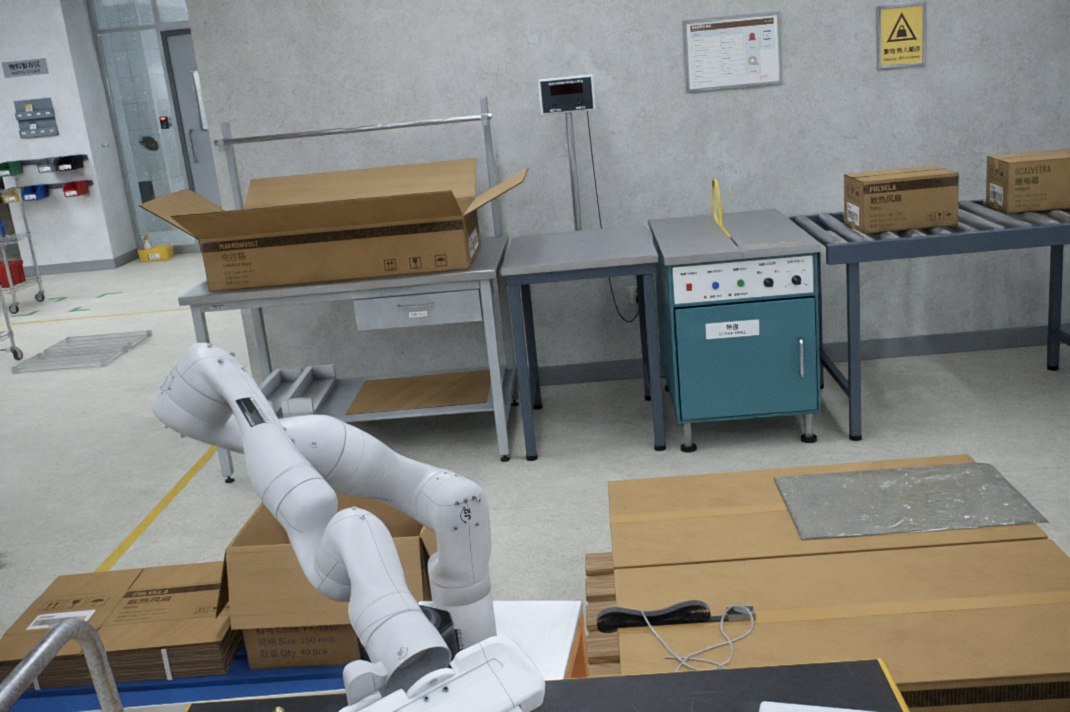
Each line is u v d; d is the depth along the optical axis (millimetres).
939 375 4780
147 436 5033
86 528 4018
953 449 3948
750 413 4084
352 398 4648
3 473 4719
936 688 1997
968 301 5021
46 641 1230
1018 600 2230
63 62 9614
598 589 2875
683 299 3984
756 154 4868
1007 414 4238
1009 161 4083
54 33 9546
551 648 1691
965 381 4668
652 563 2550
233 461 4581
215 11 4777
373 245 4060
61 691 2645
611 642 2611
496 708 1025
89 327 7600
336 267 4089
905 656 2074
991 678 1987
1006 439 3992
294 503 1183
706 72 4770
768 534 2638
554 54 4778
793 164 4875
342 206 3831
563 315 5109
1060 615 2161
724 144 4861
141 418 5325
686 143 4865
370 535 1143
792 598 2328
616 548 2643
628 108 4831
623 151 4885
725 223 4521
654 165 4898
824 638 2164
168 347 6762
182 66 10124
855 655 2095
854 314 3985
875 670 1291
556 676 1613
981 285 4998
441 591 1567
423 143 4907
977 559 2416
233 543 2596
